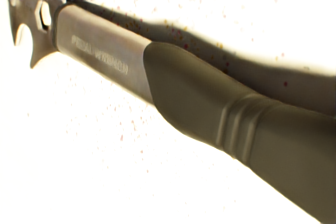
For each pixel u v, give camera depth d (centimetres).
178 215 22.6
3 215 36.1
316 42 16.2
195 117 16.8
